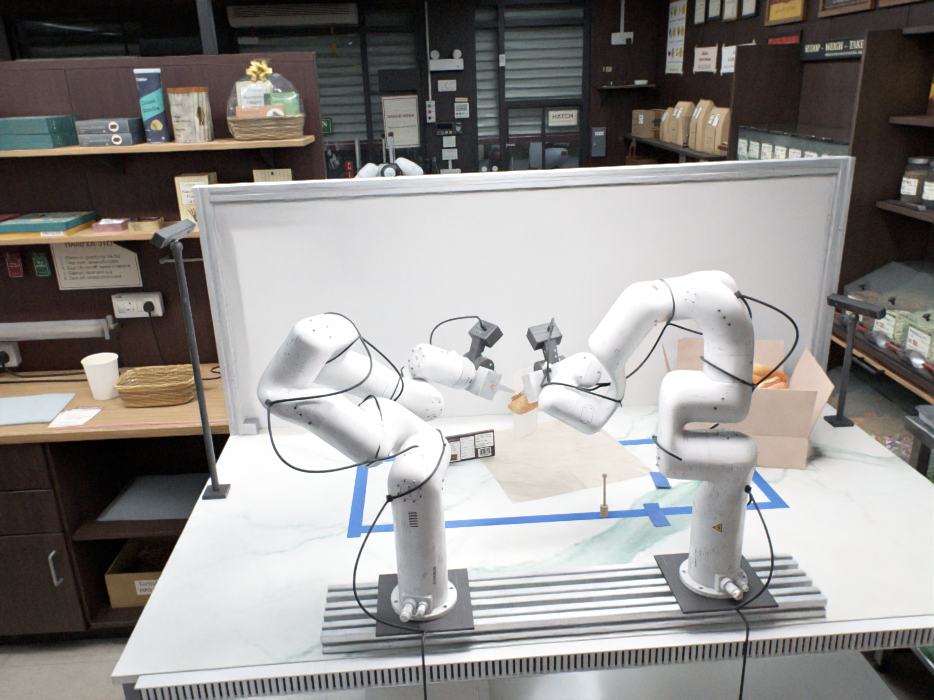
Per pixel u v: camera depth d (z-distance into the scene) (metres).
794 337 2.344
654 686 2.135
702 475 1.373
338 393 1.318
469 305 2.239
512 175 2.082
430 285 2.211
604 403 1.545
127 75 2.589
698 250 2.231
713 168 2.113
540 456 2.087
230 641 1.438
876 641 1.423
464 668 1.377
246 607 1.530
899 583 1.530
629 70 6.370
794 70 3.824
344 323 1.464
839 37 3.509
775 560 1.558
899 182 2.832
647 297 1.408
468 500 1.886
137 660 1.400
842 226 2.194
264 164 2.702
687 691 2.114
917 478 1.911
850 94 3.407
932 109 2.643
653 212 2.184
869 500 1.823
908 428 2.199
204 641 1.441
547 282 2.232
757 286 2.280
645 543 1.687
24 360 2.916
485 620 1.406
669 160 6.119
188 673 1.368
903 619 1.435
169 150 2.444
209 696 1.358
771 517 1.768
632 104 6.463
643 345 2.319
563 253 2.206
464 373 1.690
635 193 2.162
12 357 2.862
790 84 3.846
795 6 3.892
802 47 3.766
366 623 1.410
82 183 2.703
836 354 3.056
